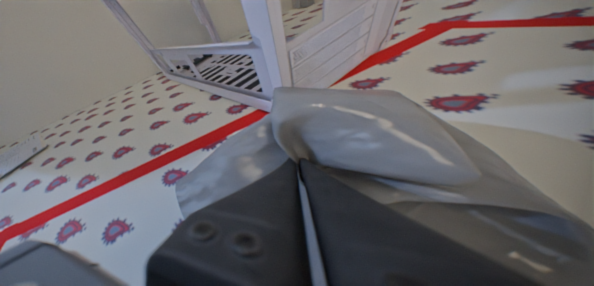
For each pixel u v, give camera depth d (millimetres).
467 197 58
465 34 179
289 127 84
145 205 157
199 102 280
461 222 69
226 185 118
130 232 141
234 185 116
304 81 149
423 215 76
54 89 489
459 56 159
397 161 55
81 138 348
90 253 139
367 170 64
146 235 134
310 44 126
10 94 462
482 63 144
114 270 122
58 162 298
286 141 86
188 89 343
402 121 58
